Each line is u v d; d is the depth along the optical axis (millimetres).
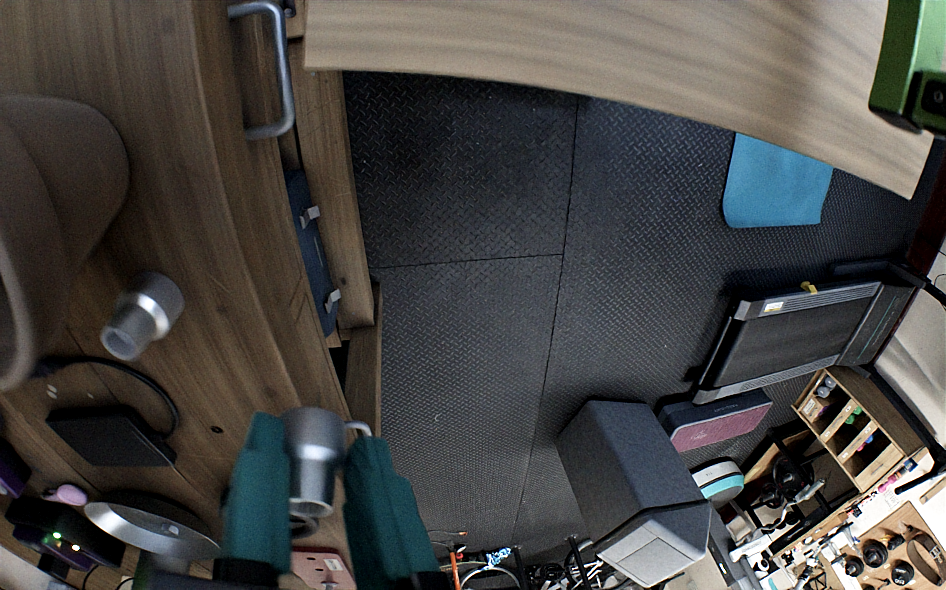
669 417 1729
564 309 1390
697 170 1142
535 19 168
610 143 1062
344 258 904
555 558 3192
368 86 893
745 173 1160
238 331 197
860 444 1620
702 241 1307
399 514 119
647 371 1673
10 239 60
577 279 1323
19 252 63
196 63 122
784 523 2298
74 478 268
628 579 2462
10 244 60
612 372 1634
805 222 1290
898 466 1317
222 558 87
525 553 2938
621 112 1011
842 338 1652
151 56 115
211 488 285
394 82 897
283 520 96
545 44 176
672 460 1478
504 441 1810
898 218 1411
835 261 1494
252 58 253
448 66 178
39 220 69
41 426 222
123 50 110
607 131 1040
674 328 1541
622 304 1418
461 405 1609
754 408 1728
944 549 1024
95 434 214
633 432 1576
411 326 1338
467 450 1812
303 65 167
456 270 1238
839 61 185
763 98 201
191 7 108
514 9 164
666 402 1797
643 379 1702
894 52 115
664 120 1036
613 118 1019
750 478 2624
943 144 1171
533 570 3156
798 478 2129
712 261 1367
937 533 1122
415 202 1093
